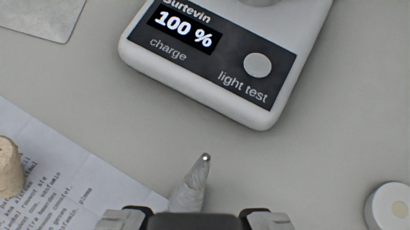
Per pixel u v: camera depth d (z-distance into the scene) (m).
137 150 0.354
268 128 0.361
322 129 0.388
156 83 0.379
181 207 0.321
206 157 0.277
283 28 0.378
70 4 0.394
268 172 0.365
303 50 0.376
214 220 0.136
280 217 0.223
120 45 0.357
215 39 0.362
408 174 0.386
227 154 0.365
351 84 0.411
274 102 0.349
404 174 0.385
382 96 0.412
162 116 0.369
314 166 0.374
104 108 0.363
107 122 0.359
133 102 0.369
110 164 0.346
